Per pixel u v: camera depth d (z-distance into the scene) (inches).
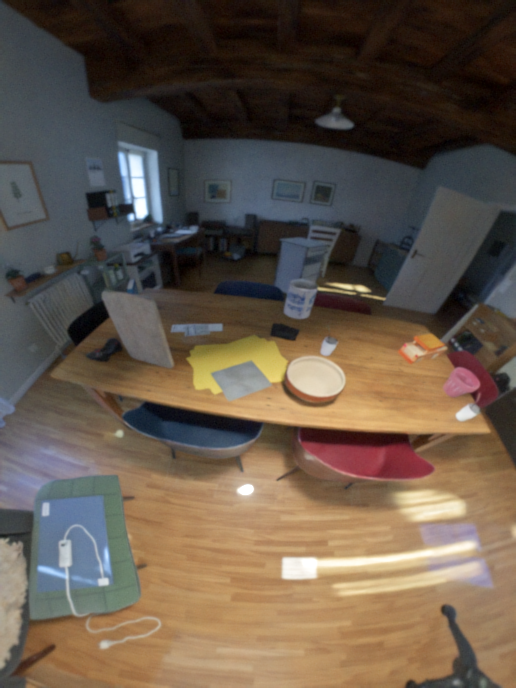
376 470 32.59
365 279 155.91
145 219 89.52
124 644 14.90
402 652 14.75
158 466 45.07
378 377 35.78
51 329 64.48
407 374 36.85
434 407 30.91
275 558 30.89
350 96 40.80
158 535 32.42
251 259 165.69
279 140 108.47
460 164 77.19
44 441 43.74
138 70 33.59
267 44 28.72
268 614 21.73
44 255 54.04
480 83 26.91
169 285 119.26
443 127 58.86
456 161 79.18
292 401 30.86
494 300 73.27
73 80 30.53
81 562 17.61
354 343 42.88
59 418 50.07
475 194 73.87
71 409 53.12
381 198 135.13
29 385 55.96
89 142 49.59
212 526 35.59
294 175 130.31
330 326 46.95
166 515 36.19
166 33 24.42
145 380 31.38
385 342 44.21
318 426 28.20
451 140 66.99
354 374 35.98
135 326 27.78
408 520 36.38
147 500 38.16
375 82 34.28
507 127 34.03
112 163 65.38
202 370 33.64
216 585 25.71
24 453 39.66
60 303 61.89
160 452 48.01
